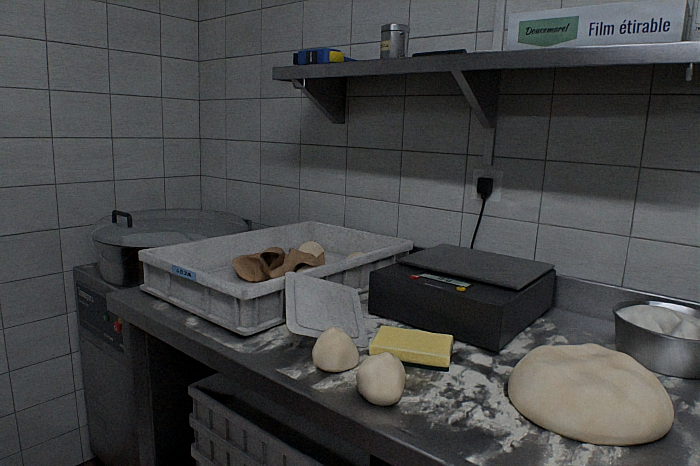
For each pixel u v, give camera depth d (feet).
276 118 5.572
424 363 2.707
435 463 1.961
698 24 2.642
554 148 3.701
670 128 3.198
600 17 2.952
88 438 5.958
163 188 6.257
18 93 4.801
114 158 5.692
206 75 6.285
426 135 4.386
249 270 4.182
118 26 5.468
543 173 3.784
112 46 5.455
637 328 2.731
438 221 4.431
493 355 2.914
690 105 3.106
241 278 4.127
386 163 4.702
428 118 4.350
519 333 3.252
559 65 2.871
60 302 5.459
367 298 3.843
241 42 5.774
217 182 6.439
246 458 3.744
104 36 5.367
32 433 5.412
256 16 5.554
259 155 5.841
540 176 3.798
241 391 4.634
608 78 3.395
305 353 2.859
